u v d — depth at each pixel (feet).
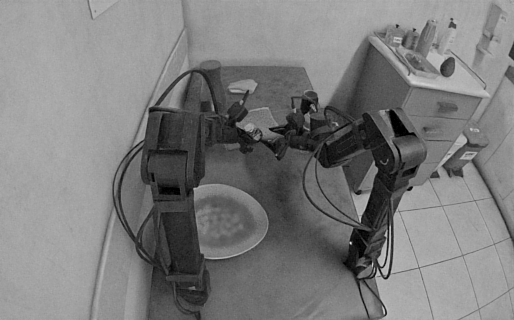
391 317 3.658
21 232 0.710
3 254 0.577
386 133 1.310
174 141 1.304
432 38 3.211
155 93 2.433
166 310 1.775
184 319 1.743
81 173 1.220
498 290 3.670
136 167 1.942
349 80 4.772
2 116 0.619
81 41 1.124
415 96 3.202
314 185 2.664
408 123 1.376
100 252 1.350
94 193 1.352
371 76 4.147
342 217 2.419
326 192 2.610
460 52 4.154
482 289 3.772
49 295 0.803
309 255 2.165
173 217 1.325
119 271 1.487
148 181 1.219
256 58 4.325
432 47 3.752
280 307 1.858
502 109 4.759
